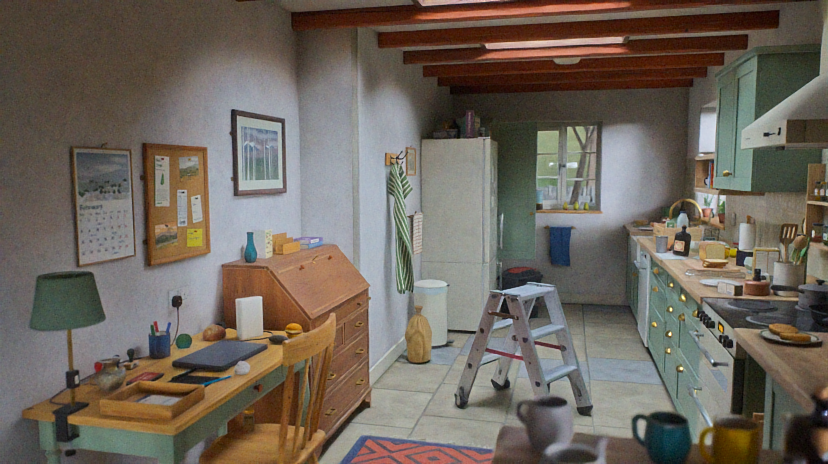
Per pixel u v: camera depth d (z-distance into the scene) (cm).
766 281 289.9
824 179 302.3
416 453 330.7
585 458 113.7
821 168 302.1
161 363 244.6
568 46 474.1
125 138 242.8
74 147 216.6
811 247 317.8
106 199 232.7
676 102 667.1
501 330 589.9
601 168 691.9
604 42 465.2
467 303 573.4
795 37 350.8
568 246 701.8
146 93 254.2
